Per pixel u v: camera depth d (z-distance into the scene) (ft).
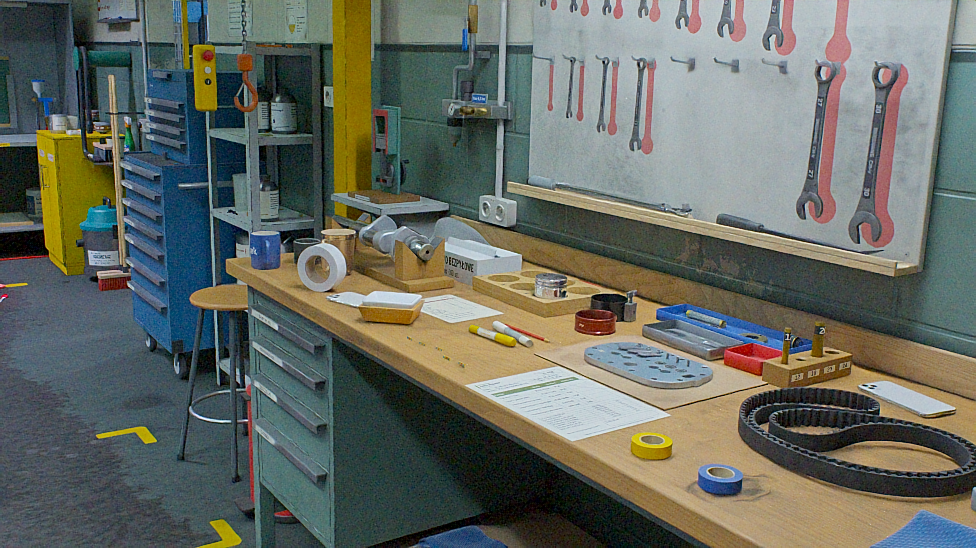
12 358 15.230
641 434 4.776
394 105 11.011
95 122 21.452
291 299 7.619
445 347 6.323
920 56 5.634
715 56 6.921
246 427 12.376
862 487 4.308
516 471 8.763
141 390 13.947
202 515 10.255
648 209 7.440
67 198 20.467
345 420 7.648
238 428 12.633
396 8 10.737
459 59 9.793
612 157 7.948
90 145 20.512
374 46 11.255
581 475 4.992
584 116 8.186
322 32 12.368
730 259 7.084
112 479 11.057
